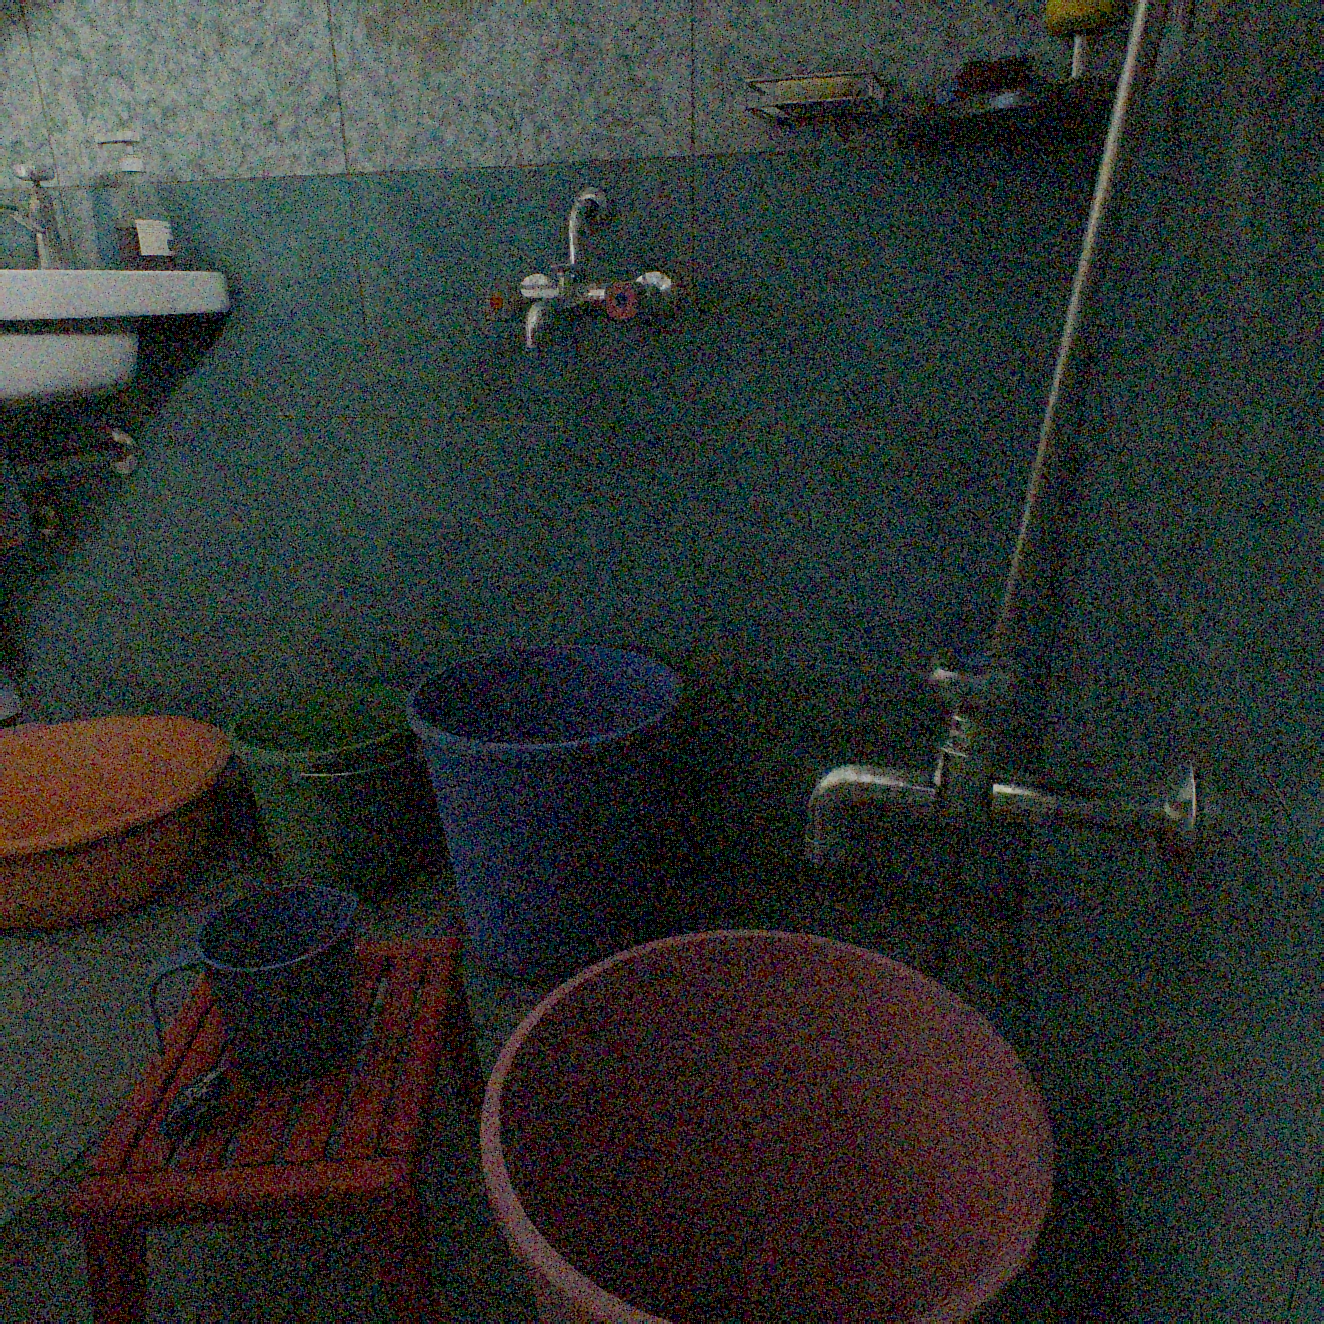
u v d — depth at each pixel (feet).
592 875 3.904
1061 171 3.543
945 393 3.886
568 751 3.588
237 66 4.258
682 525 4.363
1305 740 1.083
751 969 2.543
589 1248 2.466
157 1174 2.460
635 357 4.181
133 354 4.225
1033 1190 1.812
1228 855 1.334
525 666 4.558
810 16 3.605
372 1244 2.510
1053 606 4.033
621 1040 2.477
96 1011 4.023
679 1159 2.632
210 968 2.588
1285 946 1.091
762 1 3.632
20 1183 3.262
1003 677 1.539
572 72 3.890
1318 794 1.031
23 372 3.802
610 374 4.235
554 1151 2.315
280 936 2.924
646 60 3.803
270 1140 2.546
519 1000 4.029
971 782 1.617
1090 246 2.360
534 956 4.042
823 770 4.555
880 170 3.700
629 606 4.561
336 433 4.696
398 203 4.253
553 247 4.129
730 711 4.590
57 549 5.403
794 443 4.111
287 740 4.915
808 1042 2.557
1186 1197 1.405
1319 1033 0.978
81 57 4.444
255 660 5.273
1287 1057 1.058
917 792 1.664
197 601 5.253
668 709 3.872
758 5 3.640
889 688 4.339
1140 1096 1.749
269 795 4.424
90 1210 2.392
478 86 4.006
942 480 3.995
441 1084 3.616
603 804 3.784
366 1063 2.789
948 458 3.961
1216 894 1.376
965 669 1.567
